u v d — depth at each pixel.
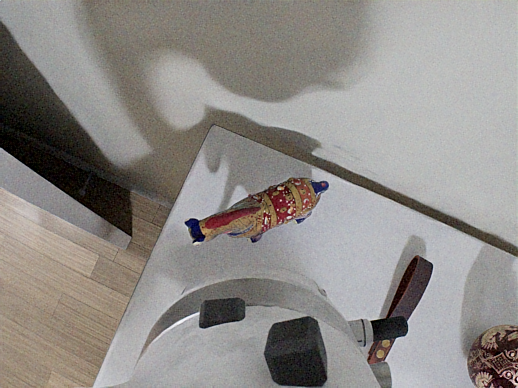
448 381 0.392
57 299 1.104
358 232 0.423
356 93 0.312
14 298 1.092
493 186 0.348
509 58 0.208
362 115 0.338
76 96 0.598
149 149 0.716
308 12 0.249
